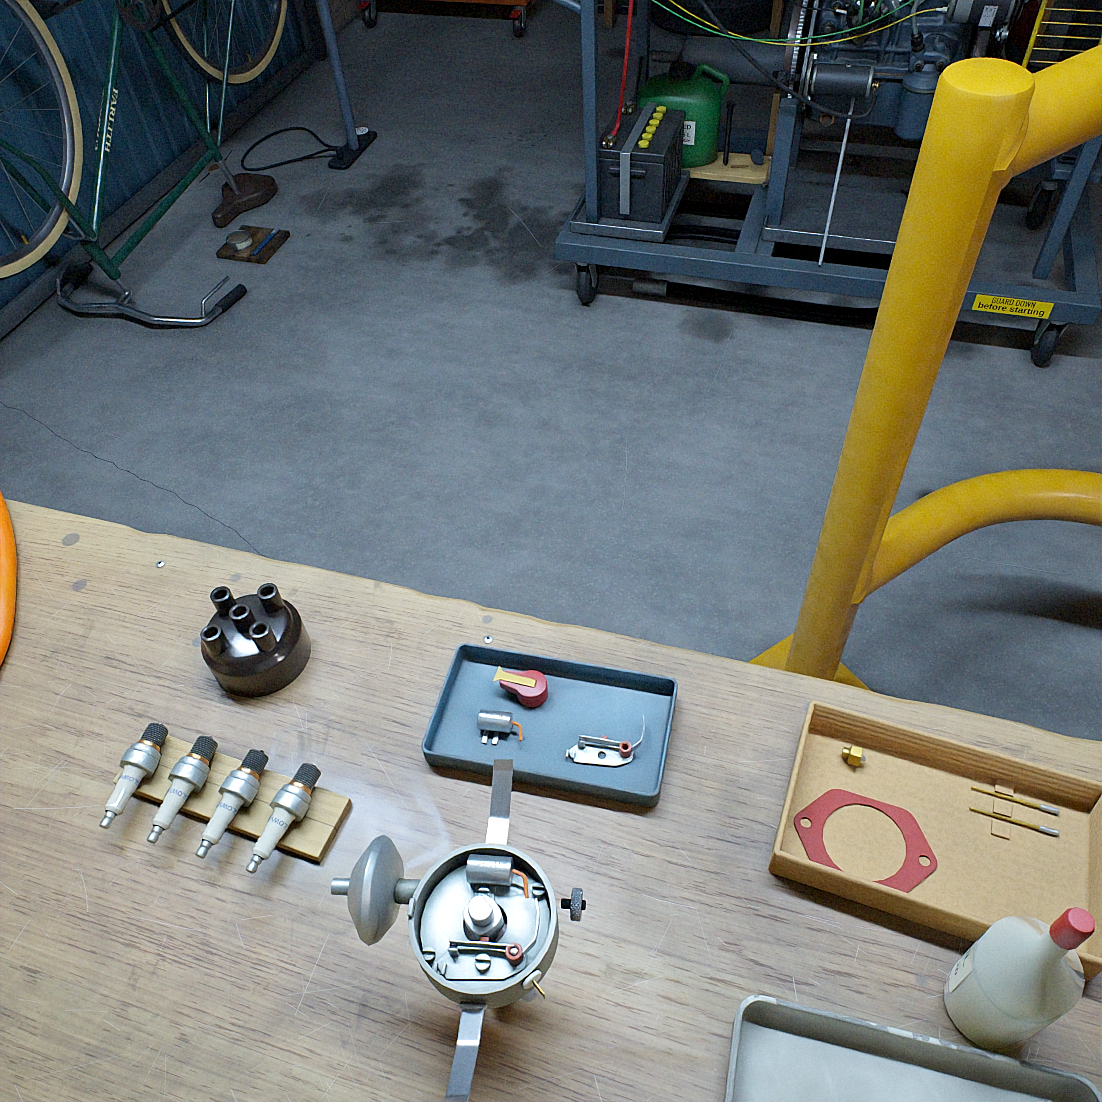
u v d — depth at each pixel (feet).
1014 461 6.494
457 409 7.196
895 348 3.201
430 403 7.262
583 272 7.725
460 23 12.487
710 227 8.510
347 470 6.809
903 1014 1.552
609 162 7.226
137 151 9.297
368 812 1.845
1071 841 1.719
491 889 1.427
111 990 1.647
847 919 1.658
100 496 6.771
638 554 6.120
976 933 1.589
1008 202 8.743
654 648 2.066
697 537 6.190
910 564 4.418
